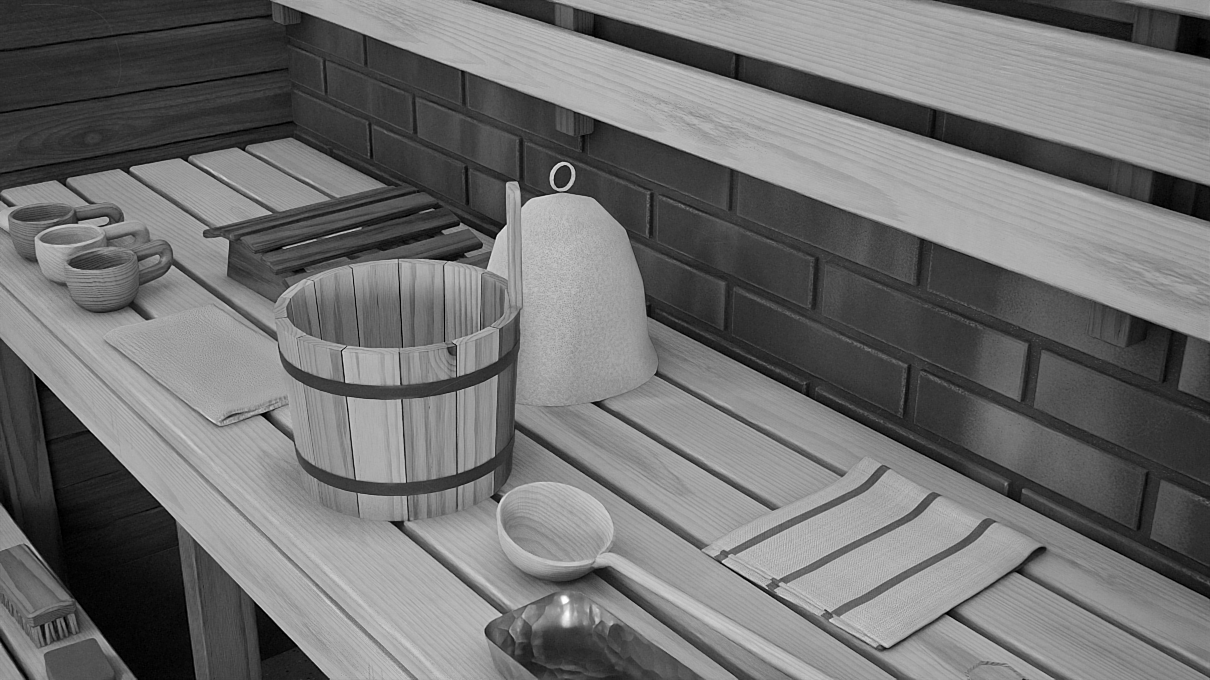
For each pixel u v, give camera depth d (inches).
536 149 76.74
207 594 66.91
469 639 47.71
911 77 52.41
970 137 53.93
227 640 68.42
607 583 50.92
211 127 95.92
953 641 47.83
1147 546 52.51
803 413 62.57
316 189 90.20
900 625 48.18
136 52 91.27
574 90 68.77
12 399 90.50
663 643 47.60
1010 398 55.86
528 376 63.02
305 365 52.54
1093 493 53.50
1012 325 54.93
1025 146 52.09
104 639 77.31
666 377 66.15
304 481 56.18
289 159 94.67
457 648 47.26
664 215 69.49
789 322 64.35
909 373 59.70
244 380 64.19
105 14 89.34
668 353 68.01
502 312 57.10
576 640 47.64
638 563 51.88
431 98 84.59
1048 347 53.85
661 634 48.04
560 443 59.96
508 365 54.48
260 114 97.74
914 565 51.49
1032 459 55.38
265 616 111.56
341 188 89.42
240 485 56.64
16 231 76.69
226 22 94.37
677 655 47.02
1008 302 54.45
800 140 57.65
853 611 48.75
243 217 84.51
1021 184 49.73
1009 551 52.09
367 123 91.04
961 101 50.89
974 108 50.52
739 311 66.87
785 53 57.13
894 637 47.61
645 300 72.89
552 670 46.19
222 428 60.89
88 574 101.13
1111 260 47.63
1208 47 46.04
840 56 54.88
